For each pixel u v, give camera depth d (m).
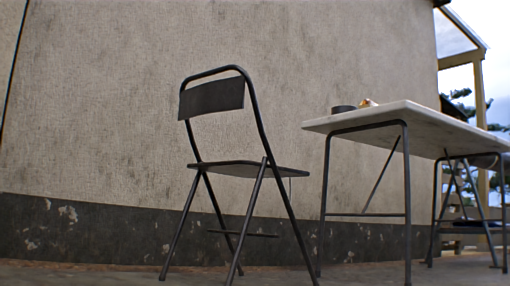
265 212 2.483
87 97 1.969
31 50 1.835
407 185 1.665
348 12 3.163
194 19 2.366
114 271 1.701
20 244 1.698
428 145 2.289
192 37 2.344
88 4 2.018
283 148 2.621
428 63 3.759
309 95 2.805
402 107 1.630
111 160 2.001
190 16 2.353
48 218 1.785
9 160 1.729
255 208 2.446
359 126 1.924
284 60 2.716
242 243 1.403
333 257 2.741
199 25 2.380
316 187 2.741
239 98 1.482
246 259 2.354
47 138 1.838
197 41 2.360
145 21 2.190
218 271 2.022
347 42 3.105
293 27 2.802
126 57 2.107
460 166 3.897
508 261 2.939
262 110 2.563
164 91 2.208
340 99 2.977
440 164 3.667
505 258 2.149
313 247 2.650
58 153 1.859
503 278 1.914
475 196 2.677
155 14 2.228
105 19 2.062
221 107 1.525
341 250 2.791
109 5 2.082
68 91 1.918
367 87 3.173
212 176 2.310
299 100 2.747
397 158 3.287
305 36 2.856
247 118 2.492
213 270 2.048
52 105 1.868
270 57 2.652
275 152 2.581
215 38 2.432
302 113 2.748
